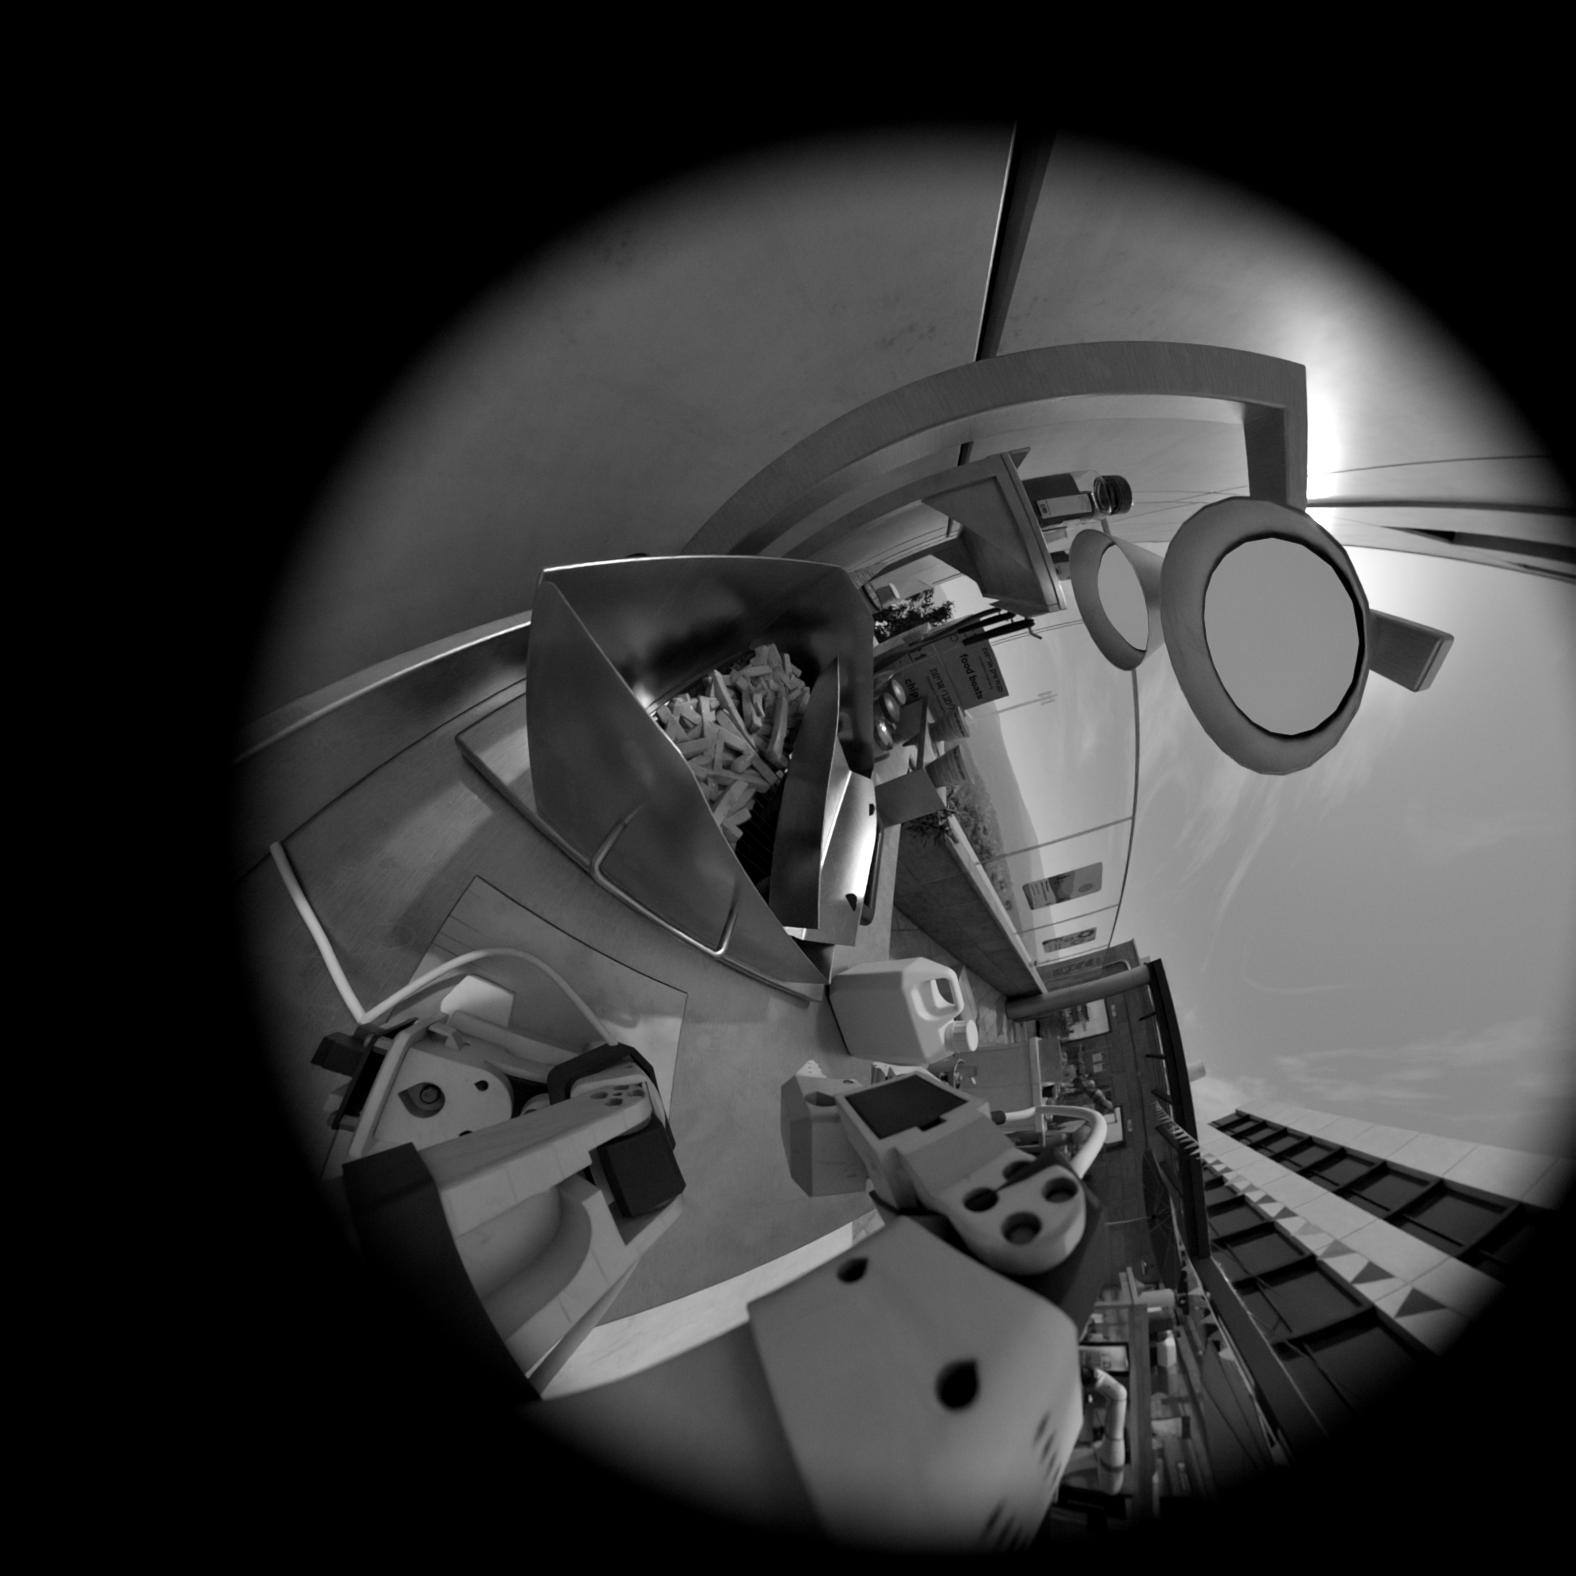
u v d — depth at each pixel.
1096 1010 7.991
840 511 0.267
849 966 0.378
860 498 0.249
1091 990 4.393
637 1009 0.106
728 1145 0.109
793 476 0.068
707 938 0.174
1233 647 0.094
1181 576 0.101
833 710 0.224
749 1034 0.195
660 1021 0.119
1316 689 0.053
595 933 0.099
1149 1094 3.714
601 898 0.111
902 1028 0.282
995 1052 2.194
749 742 0.209
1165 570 0.104
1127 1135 3.279
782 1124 0.064
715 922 0.148
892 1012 0.287
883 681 0.421
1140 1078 4.080
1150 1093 3.718
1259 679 0.086
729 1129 0.120
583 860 0.094
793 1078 0.081
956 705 0.861
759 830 0.258
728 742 0.185
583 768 0.056
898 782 0.568
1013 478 0.168
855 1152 0.054
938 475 0.169
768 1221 0.081
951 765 0.567
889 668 0.665
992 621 0.463
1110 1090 3.877
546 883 0.072
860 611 0.273
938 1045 0.279
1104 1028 7.447
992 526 0.230
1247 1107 4.828
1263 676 0.082
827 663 0.320
